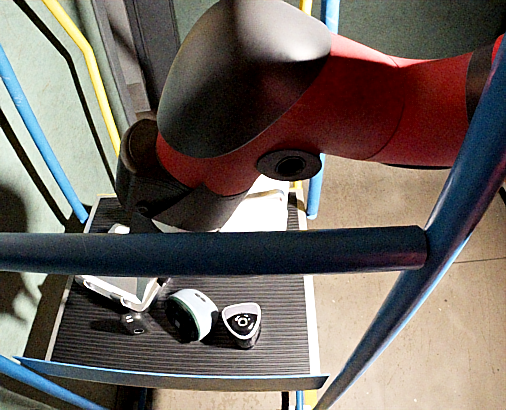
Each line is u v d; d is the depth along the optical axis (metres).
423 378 1.145
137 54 2.213
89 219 0.786
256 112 0.187
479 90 0.170
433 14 1.917
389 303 0.234
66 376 0.537
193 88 0.190
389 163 0.259
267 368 0.546
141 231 0.323
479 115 0.119
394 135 0.228
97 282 0.625
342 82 0.197
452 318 1.291
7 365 0.465
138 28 1.991
